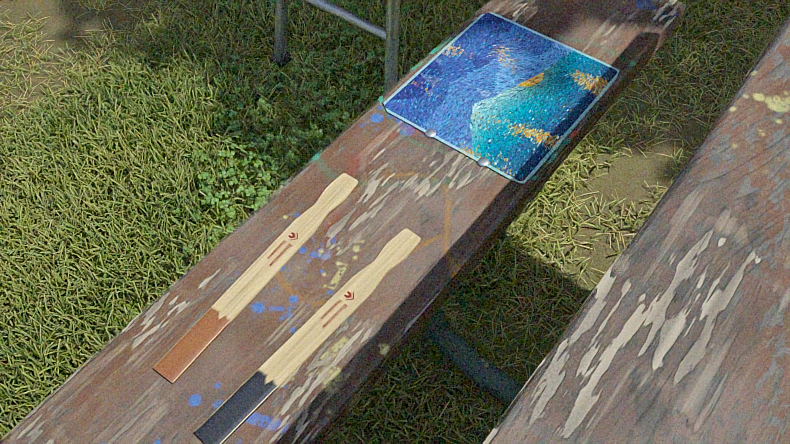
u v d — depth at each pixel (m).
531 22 0.998
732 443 0.331
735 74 1.569
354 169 0.846
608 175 1.407
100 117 1.523
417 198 0.817
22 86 1.620
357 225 0.844
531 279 1.270
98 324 1.201
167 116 1.480
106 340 1.203
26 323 1.215
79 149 1.450
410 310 0.731
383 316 0.770
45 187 1.435
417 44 1.653
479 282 1.270
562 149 0.862
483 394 1.136
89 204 1.343
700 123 1.448
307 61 1.572
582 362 0.358
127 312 1.250
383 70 1.563
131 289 1.245
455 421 1.108
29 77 1.638
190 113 1.476
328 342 0.712
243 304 0.737
